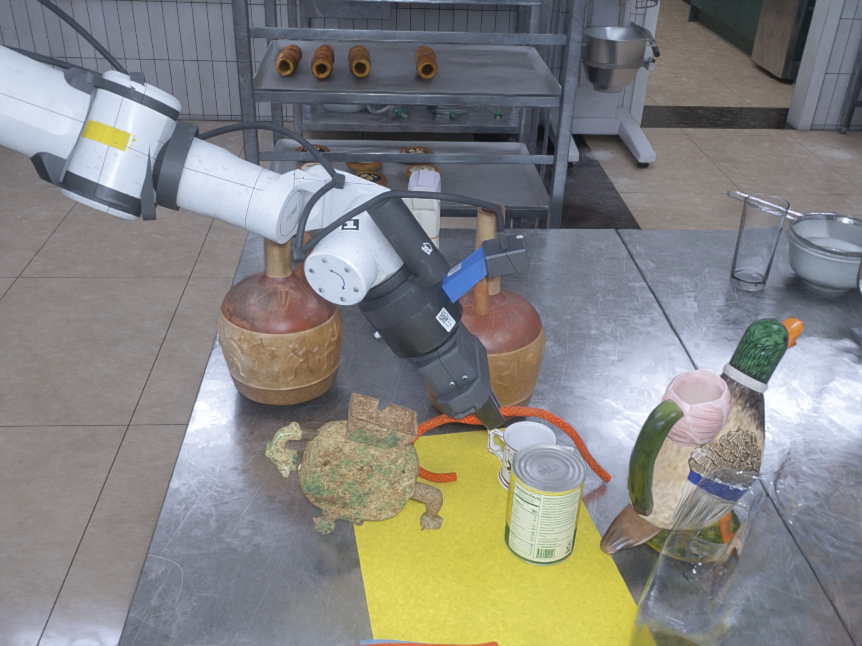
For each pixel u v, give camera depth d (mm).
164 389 2591
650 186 4210
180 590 848
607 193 4109
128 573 1965
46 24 4541
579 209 3925
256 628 811
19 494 2177
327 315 1070
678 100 5563
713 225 3821
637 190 4157
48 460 2293
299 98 1595
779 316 1373
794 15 5776
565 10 4669
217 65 4703
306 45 1936
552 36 1567
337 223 795
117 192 824
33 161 833
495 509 960
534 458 884
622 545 875
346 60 1860
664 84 5899
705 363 1244
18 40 4575
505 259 836
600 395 1164
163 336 2851
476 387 873
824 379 1219
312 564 883
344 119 4243
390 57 1898
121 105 812
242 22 1498
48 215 3654
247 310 1041
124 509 2143
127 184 828
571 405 1141
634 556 909
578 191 4118
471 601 845
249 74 1544
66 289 3103
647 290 1434
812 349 1288
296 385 1076
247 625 814
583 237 1609
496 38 1562
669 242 1604
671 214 3913
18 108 786
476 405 875
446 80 1748
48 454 2314
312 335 1051
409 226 802
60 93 805
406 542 911
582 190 4131
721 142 4844
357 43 1944
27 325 2880
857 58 4907
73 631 1823
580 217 3846
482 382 878
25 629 1823
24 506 2140
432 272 822
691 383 867
